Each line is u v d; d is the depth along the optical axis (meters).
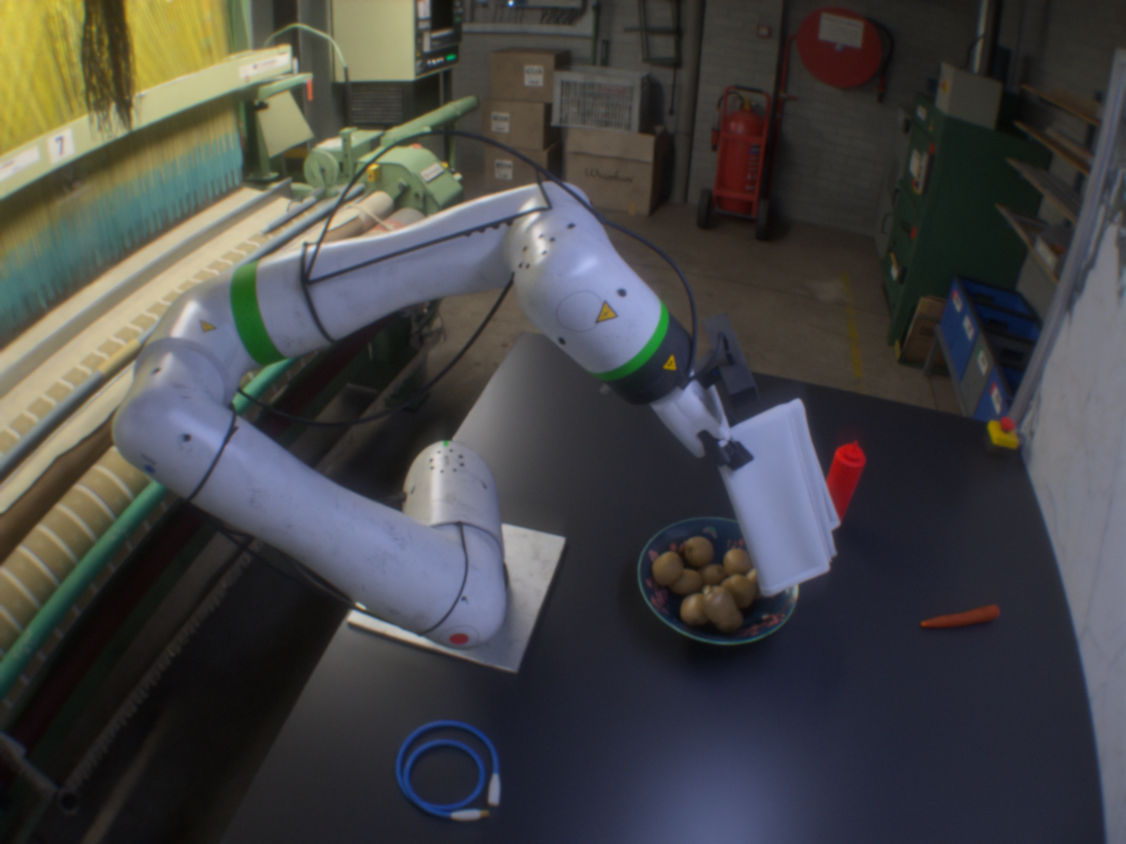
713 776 0.826
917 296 3.219
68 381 1.284
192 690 1.716
